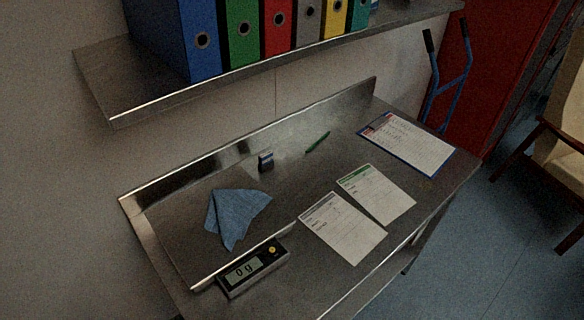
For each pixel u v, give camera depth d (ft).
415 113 6.151
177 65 1.488
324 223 2.871
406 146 3.665
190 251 2.425
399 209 2.994
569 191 5.249
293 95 3.492
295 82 3.395
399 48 4.399
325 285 2.435
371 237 2.763
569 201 5.272
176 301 2.296
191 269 2.312
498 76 4.645
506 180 7.174
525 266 5.464
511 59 4.369
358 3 1.880
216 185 2.941
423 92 5.854
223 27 1.438
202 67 1.448
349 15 1.929
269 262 2.435
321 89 3.755
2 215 2.038
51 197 2.242
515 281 5.245
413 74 5.151
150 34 1.626
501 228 6.135
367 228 2.834
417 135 3.824
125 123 1.321
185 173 3.008
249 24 1.476
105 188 2.550
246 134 3.316
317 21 1.750
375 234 2.786
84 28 1.796
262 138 3.468
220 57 1.483
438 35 4.997
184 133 2.811
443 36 5.108
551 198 6.742
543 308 4.852
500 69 4.572
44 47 1.698
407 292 5.183
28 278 2.456
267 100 3.273
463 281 5.295
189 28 1.293
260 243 2.504
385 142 3.709
